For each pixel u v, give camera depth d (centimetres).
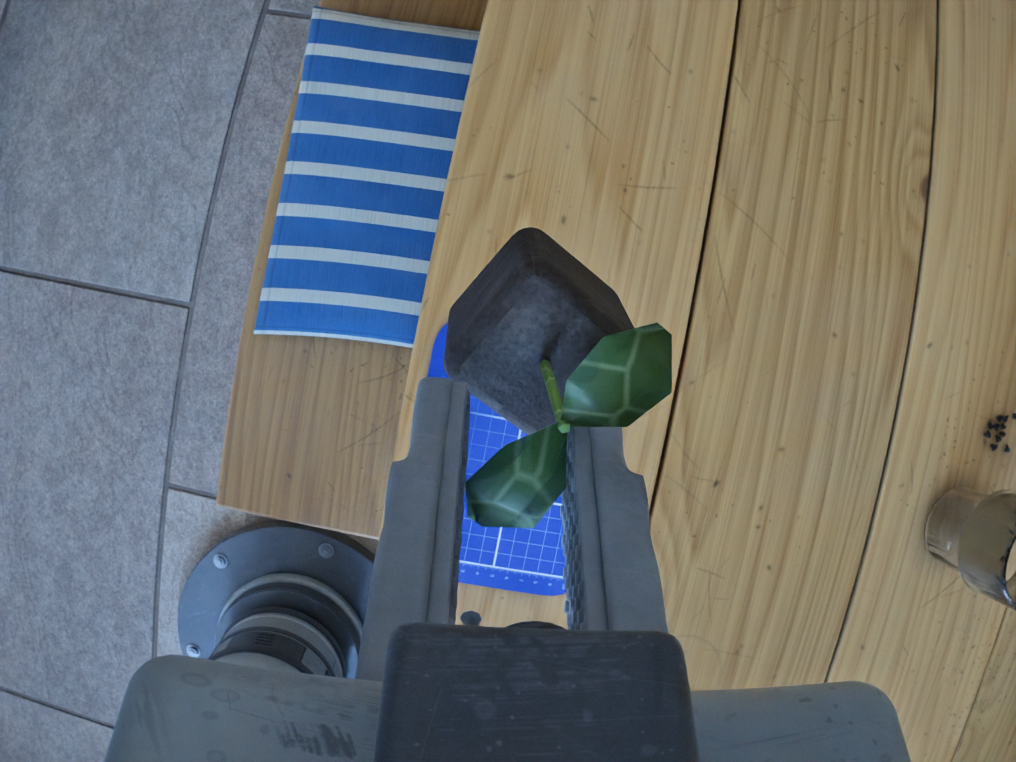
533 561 50.3
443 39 74.1
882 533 53.3
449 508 13.4
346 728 8.5
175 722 8.2
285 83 118.9
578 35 49.1
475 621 7.9
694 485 51.5
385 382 78.6
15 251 114.8
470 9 77.6
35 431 116.8
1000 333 53.7
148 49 115.8
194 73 117.0
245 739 8.2
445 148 74.1
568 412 14.9
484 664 7.2
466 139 48.7
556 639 7.5
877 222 52.1
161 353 118.9
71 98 114.6
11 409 116.0
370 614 11.4
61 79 114.1
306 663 96.1
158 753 7.8
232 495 77.5
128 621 120.1
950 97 52.4
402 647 7.3
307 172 73.2
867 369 52.5
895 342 52.7
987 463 54.2
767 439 51.9
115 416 118.5
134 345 118.3
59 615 118.5
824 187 51.5
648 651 7.5
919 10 51.9
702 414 51.3
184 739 8.0
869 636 53.7
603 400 14.4
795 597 52.8
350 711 8.7
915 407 53.1
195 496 120.6
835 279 51.9
